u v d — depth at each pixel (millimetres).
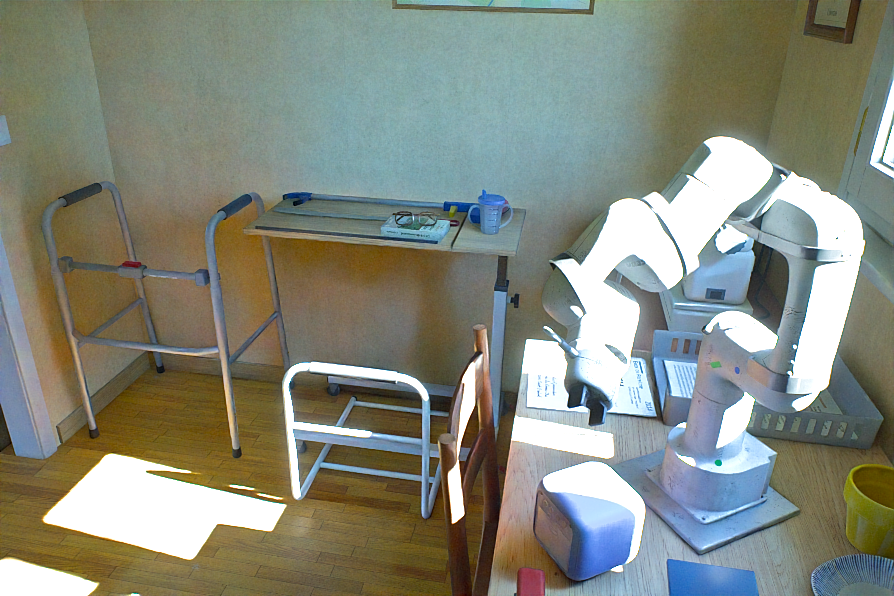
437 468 2228
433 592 1793
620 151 2123
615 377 783
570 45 2024
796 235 755
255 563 1869
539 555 918
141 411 2513
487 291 2398
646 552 927
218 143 2352
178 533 1964
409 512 2063
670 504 1000
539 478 1062
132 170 2453
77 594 1763
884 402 1199
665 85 2023
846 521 957
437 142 2214
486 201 1926
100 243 2435
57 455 2272
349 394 2647
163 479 2175
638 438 1162
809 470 1094
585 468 911
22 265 2087
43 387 2223
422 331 2510
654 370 1350
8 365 2107
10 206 2020
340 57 2159
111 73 2317
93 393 2474
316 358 2643
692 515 976
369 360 2603
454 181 2257
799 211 758
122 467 2224
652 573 894
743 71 1970
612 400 775
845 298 769
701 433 966
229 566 1858
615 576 888
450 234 1974
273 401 2592
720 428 947
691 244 791
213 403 2571
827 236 735
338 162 2302
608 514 840
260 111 2278
